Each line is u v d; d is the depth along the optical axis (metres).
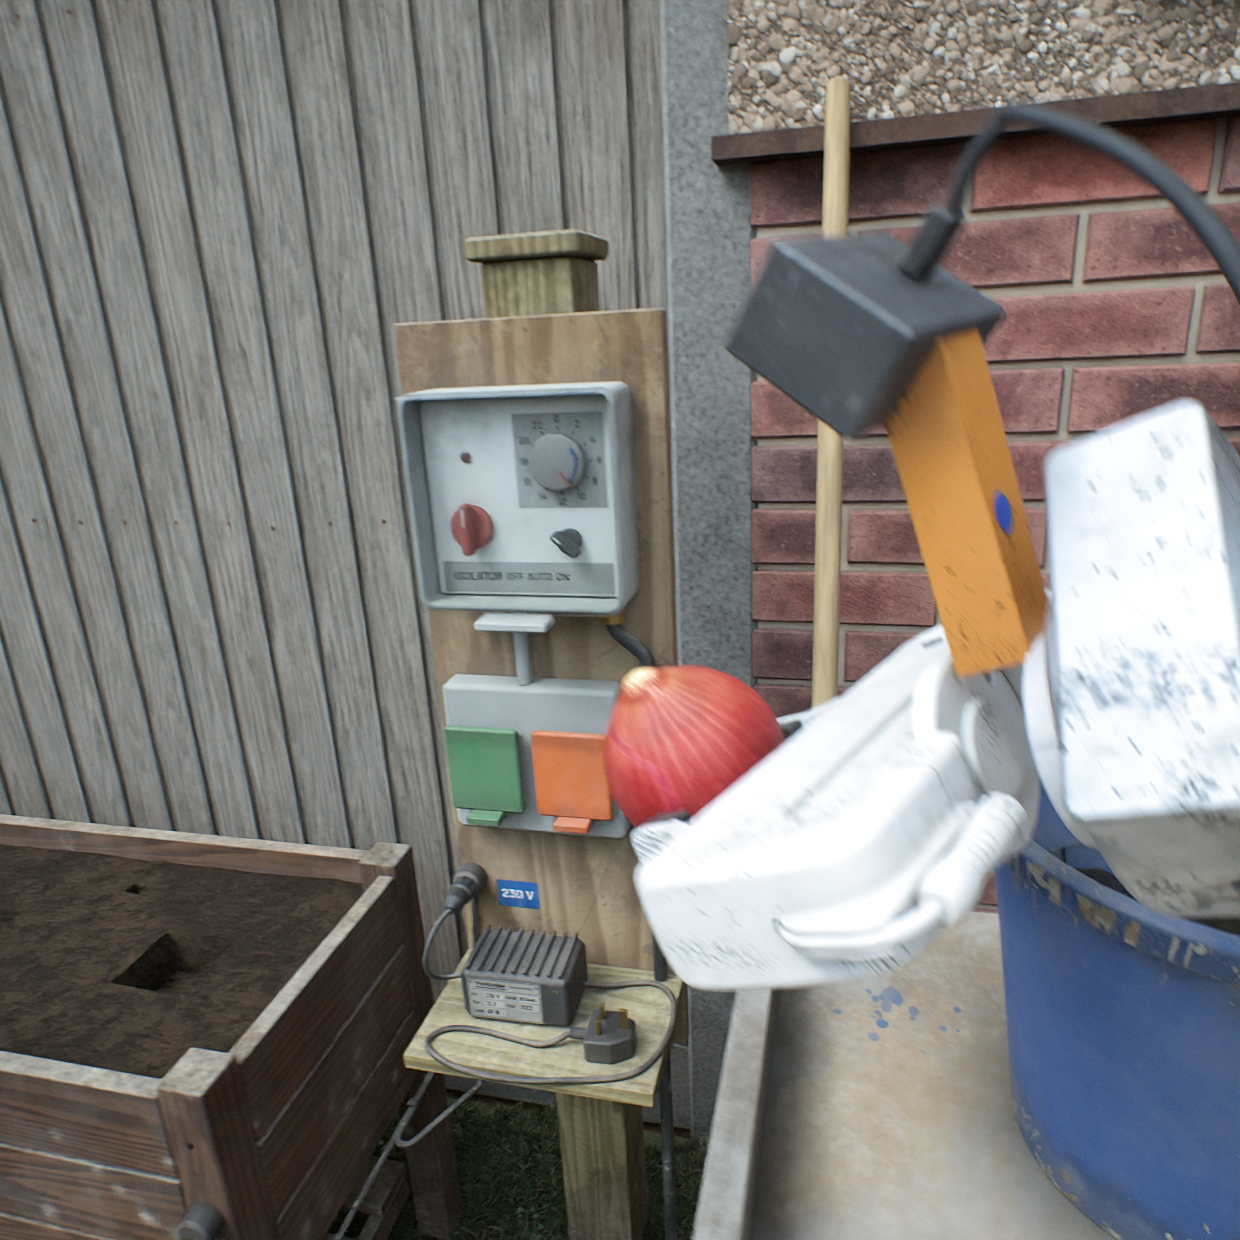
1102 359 0.955
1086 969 0.376
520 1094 1.529
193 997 0.959
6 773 1.580
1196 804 0.168
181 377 1.249
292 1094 0.899
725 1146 0.416
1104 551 0.203
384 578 1.271
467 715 0.940
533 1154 1.416
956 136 0.888
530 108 1.029
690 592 1.143
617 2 0.973
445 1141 1.257
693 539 1.120
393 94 1.061
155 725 1.462
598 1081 0.876
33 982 0.994
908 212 0.950
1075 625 0.201
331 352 1.186
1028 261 0.938
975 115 0.878
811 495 1.067
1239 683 0.171
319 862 1.152
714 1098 1.392
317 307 1.164
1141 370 0.942
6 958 1.036
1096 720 0.188
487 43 1.022
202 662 1.395
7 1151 0.866
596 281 0.899
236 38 1.086
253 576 1.319
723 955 0.234
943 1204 0.437
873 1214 0.434
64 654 1.459
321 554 1.284
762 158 0.953
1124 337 0.938
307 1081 0.925
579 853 1.003
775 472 1.068
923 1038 0.538
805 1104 0.497
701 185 0.992
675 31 0.951
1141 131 0.880
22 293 1.266
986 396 0.249
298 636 1.336
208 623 1.366
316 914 1.087
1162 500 0.198
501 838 1.022
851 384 0.231
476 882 1.022
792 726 0.369
